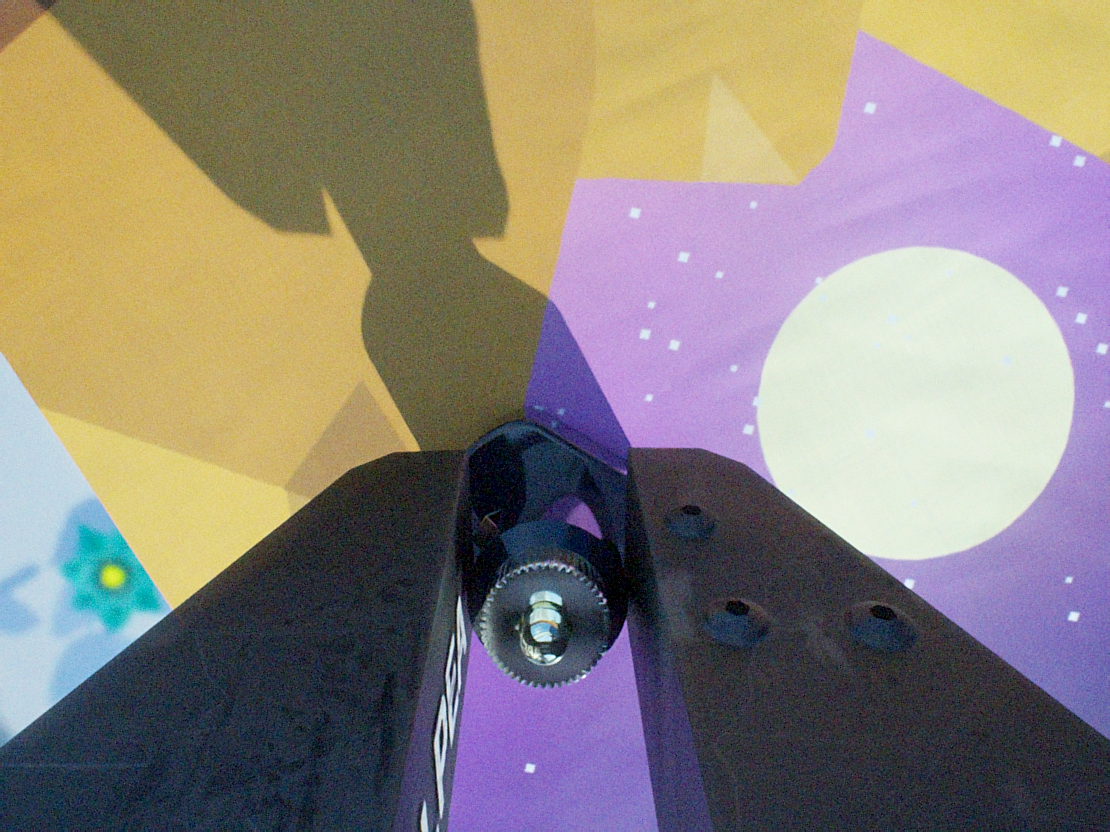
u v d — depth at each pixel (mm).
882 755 60
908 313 150
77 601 160
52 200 150
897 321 150
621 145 147
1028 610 156
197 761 60
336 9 145
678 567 82
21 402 155
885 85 145
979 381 151
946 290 149
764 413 152
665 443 153
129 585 159
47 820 55
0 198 150
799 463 153
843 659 69
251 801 56
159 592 159
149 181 149
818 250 149
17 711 163
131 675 68
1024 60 144
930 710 64
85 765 60
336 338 152
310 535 89
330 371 153
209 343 152
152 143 148
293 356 152
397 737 61
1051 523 154
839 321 150
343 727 62
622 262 149
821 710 64
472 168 148
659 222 148
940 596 156
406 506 94
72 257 151
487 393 153
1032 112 145
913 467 153
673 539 87
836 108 146
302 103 147
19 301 152
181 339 152
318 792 57
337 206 149
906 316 150
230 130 148
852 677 67
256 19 145
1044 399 151
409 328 151
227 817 55
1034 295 149
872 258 149
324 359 152
